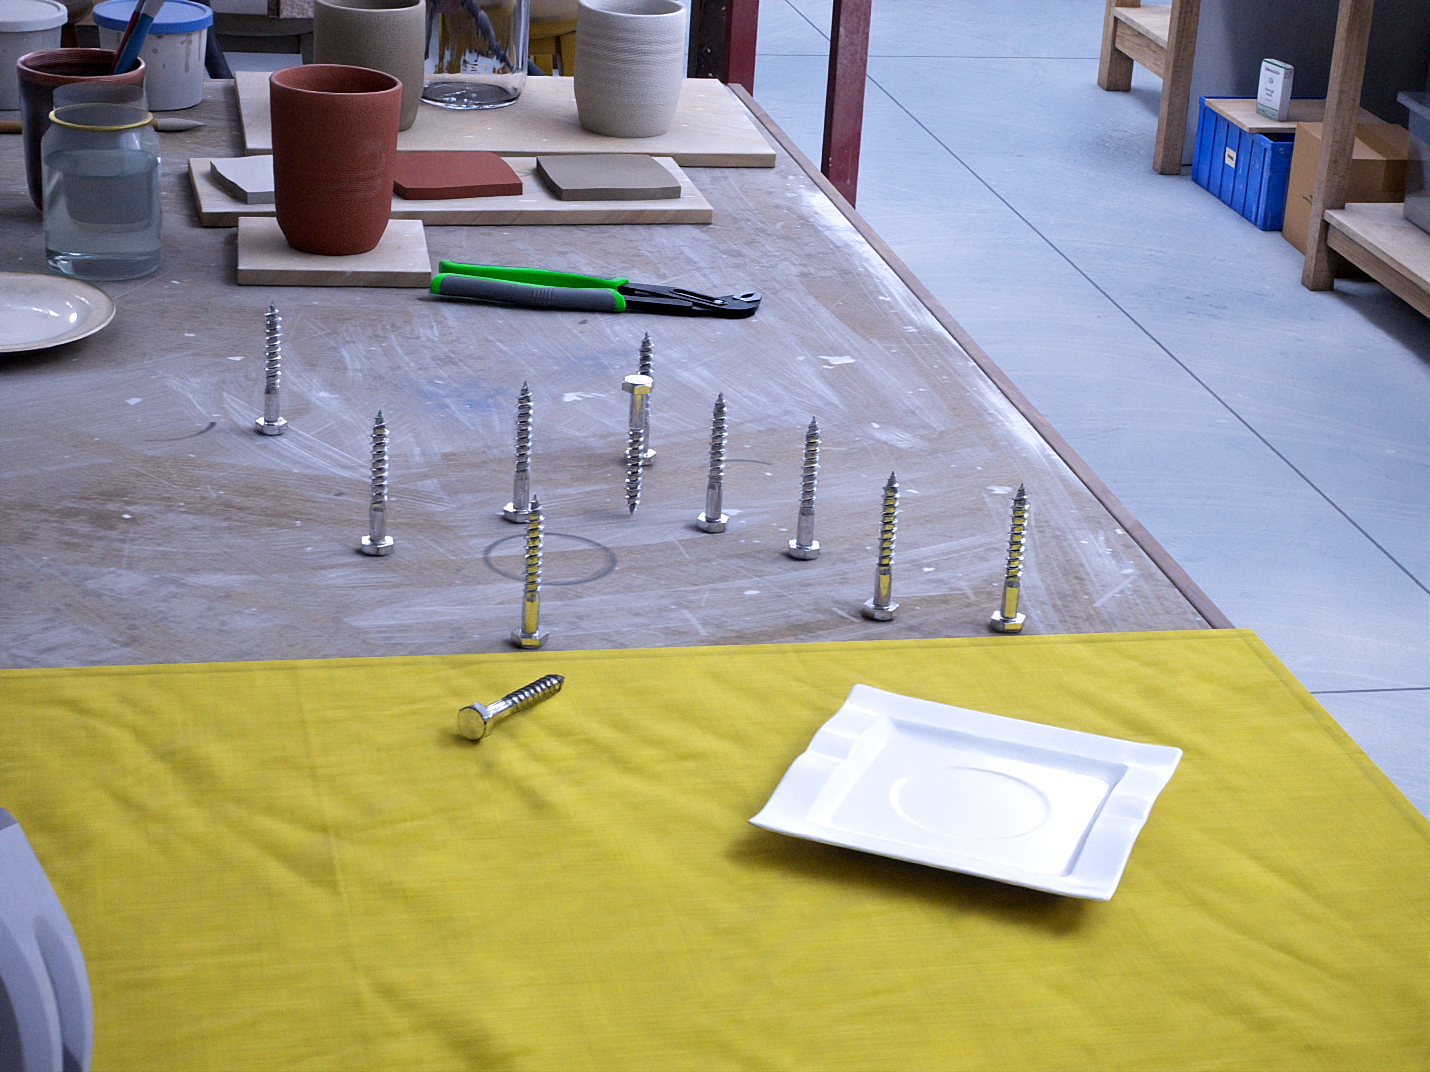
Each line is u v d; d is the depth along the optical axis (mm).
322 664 1390
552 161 2177
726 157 2268
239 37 4721
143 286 1911
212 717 1331
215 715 1333
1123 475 4328
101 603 1442
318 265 1935
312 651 1405
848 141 3707
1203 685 1427
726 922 1186
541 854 1230
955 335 1918
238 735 1316
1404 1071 1112
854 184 3730
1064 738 1329
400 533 1548
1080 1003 1144
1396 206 5251
